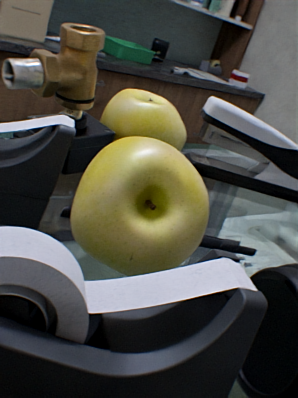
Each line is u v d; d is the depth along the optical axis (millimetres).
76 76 366
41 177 285
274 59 2635
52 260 161
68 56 364
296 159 511
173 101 2260
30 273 157
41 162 283
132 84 2058
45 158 283
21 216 293
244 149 511
